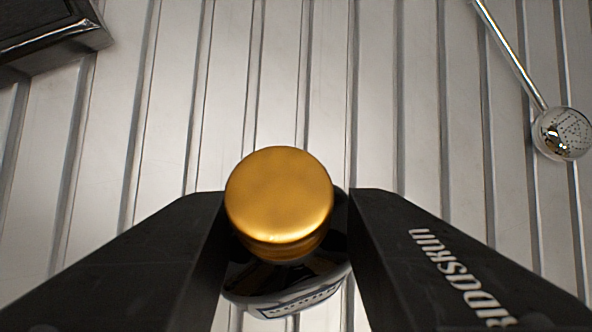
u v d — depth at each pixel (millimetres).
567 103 332
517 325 55
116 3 277
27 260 238
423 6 322
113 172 256
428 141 300
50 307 67
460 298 67
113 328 61
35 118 254
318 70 295
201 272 84
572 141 292
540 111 311
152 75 272
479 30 339
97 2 283
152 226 97
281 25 296
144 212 255
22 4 259
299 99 301
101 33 252
